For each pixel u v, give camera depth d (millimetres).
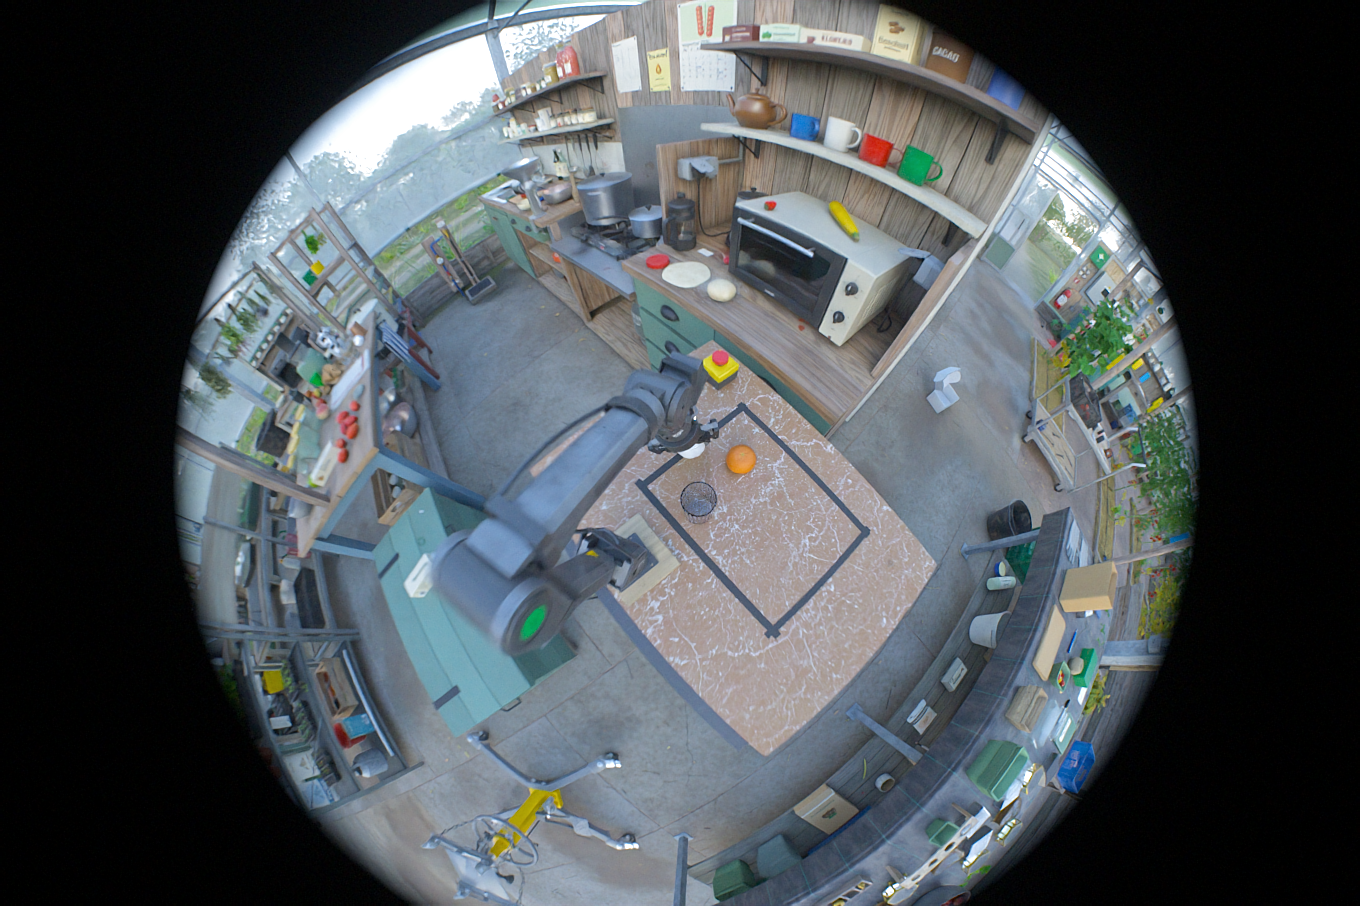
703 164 641
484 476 1607
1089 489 1371
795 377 701
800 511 608
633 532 590
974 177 281
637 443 287
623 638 1294
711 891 633
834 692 470
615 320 1953
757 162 722
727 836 842
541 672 870
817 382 696
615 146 1025
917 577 541
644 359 1806
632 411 296
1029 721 331
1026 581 697
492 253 2375
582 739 1093
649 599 556
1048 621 496
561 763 1029
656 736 1108
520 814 666
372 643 1186
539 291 2227
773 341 745
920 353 1883
